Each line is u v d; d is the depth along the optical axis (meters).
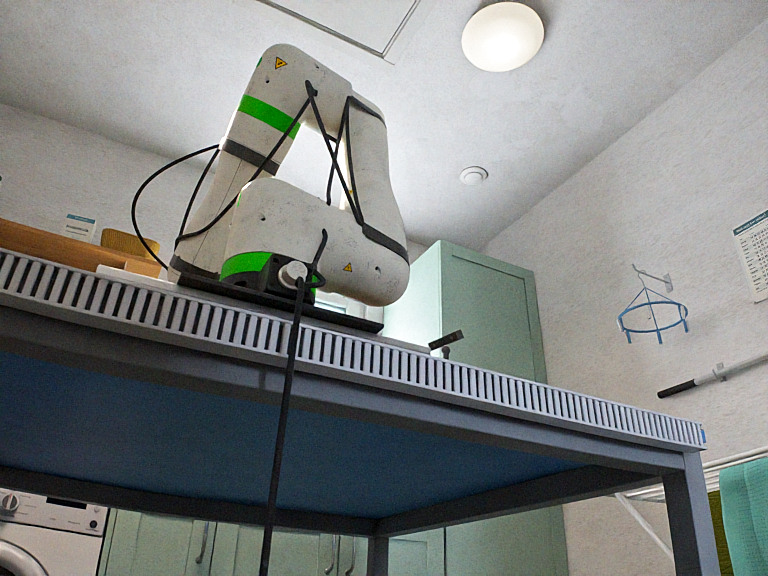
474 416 0.738
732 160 2.132
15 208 2.446
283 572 1.776
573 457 0.829
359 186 1.010
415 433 0.926
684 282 2.190
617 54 2.330
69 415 0.906
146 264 2.404
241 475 1.249
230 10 2.211
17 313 0.531
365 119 1.138
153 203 2.796
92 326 0.549
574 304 2.698
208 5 2.192
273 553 1.788
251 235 0.767
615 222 2.610
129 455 1.128
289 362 0.565
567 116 2.632
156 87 2.552
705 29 2.193
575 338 2.631
